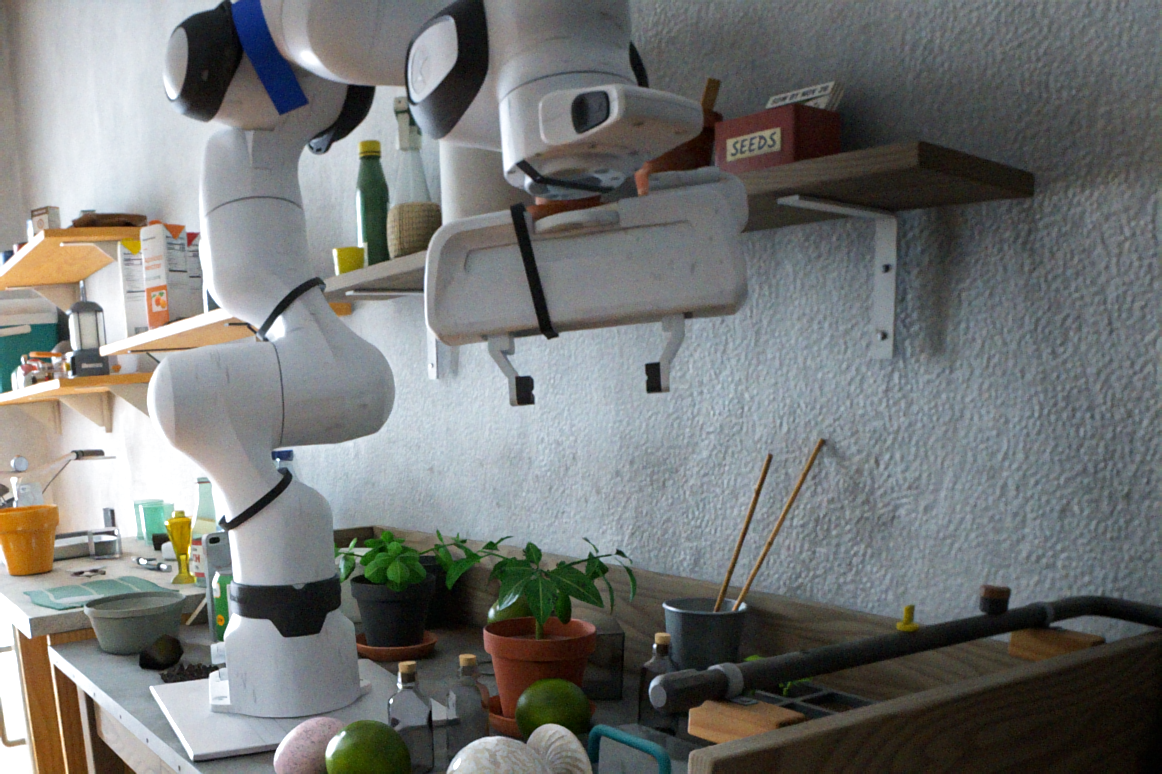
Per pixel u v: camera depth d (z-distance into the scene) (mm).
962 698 537
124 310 2203
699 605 1061
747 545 1059
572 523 1314
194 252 2119
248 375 981
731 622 991
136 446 2948
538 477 1354
